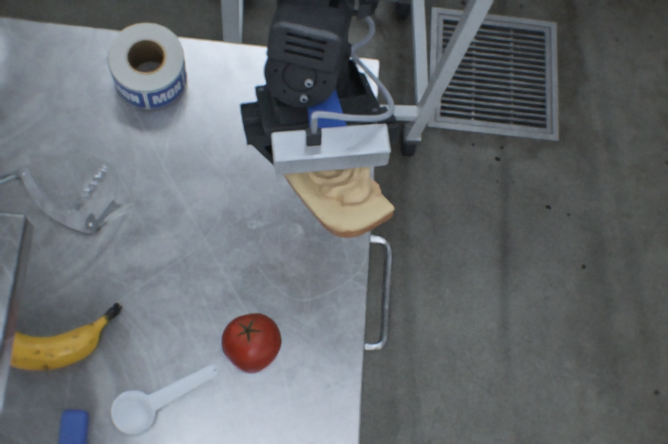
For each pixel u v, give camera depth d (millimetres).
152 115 930
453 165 1884
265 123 681
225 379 855
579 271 1846
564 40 2017
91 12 1888
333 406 860
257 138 710
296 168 605
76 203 885
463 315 1784
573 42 2018
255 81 957
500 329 1785
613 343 1807
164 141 923
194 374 844
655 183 1933
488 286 1810
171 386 831
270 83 602
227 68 958
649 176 1936
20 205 882
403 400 1716
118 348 851
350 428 856
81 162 904
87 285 866
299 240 908
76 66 936
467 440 1708
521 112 2080
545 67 1989
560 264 1845
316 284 896
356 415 861
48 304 856
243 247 898
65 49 941
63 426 769
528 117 1959
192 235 895
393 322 1762
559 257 1850
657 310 1841
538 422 1736
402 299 1779
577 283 1837
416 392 1724
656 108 1992
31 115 913
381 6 1983
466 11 1313
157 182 908
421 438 1698
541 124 1953
